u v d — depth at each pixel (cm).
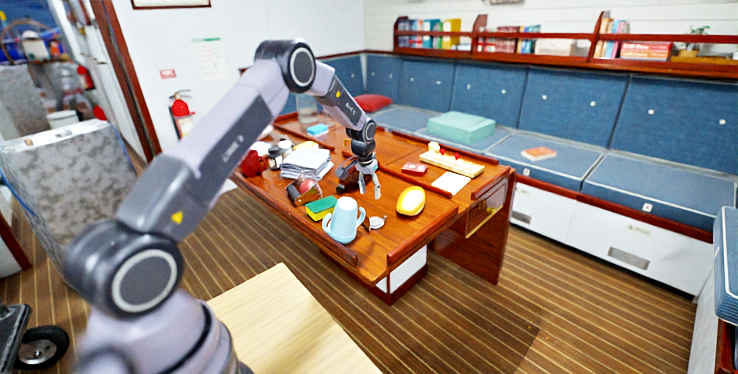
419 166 132.5
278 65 50.0
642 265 171.0
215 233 231.8
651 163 195.7
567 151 215.6
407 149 154.0
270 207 113.7
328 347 67.5
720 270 107.4
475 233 156.8
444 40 265.2
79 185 169.6
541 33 210.4
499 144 231.8
